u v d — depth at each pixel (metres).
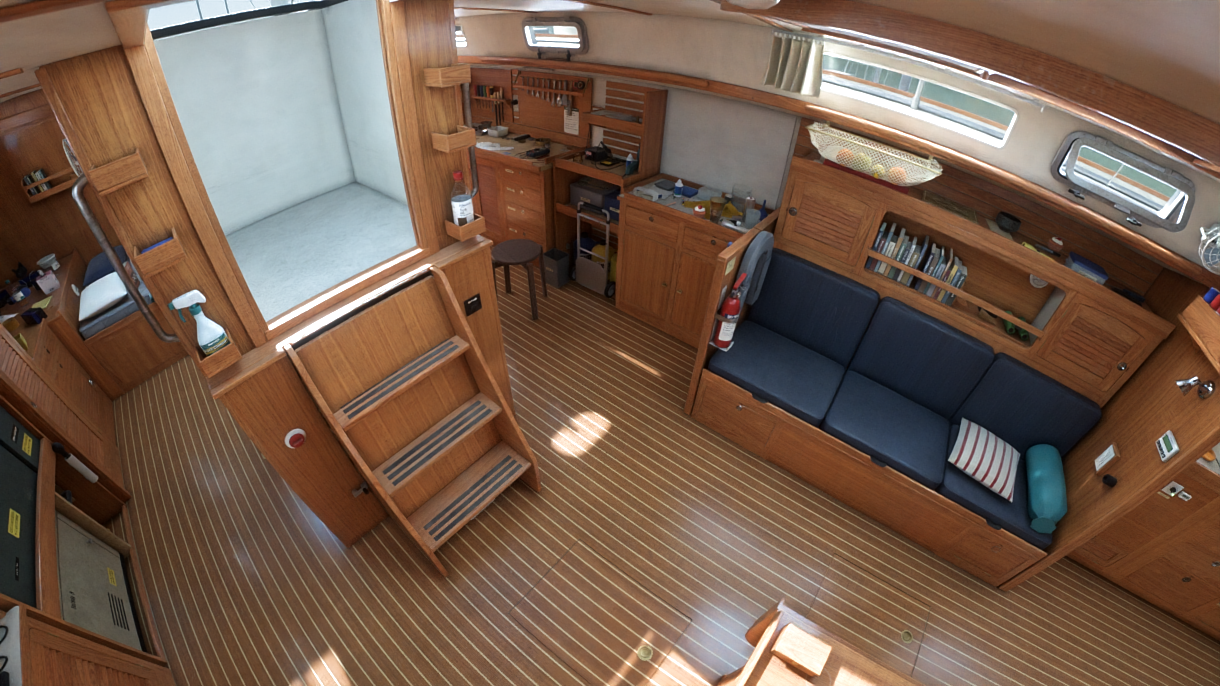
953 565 1.710
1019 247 1.410
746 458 2.207
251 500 1.755
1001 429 1.743
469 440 1.764
